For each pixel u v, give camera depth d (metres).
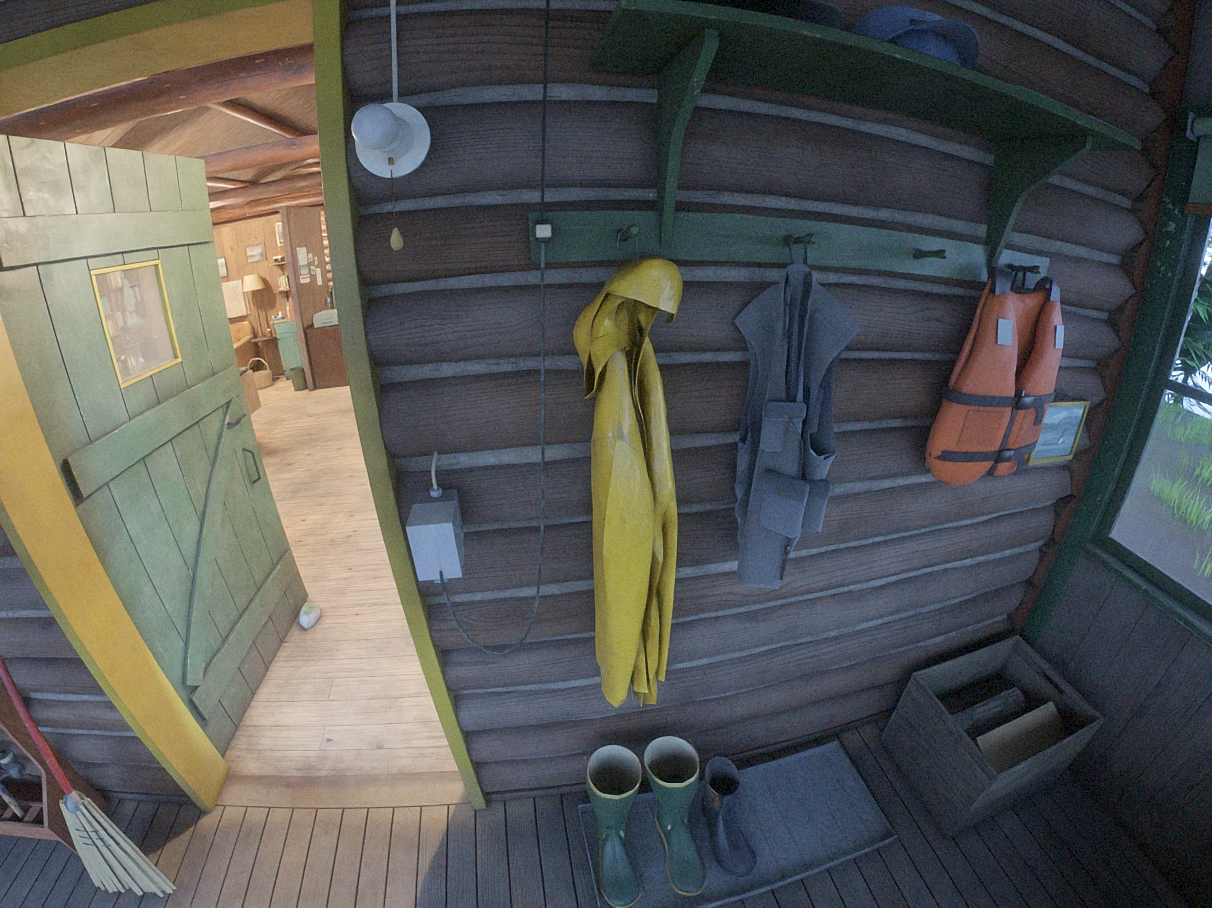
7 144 0.702
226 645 1.592
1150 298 1.050
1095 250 1.035
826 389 0.899
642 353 0.827
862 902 1.106
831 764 1.545
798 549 1.213
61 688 0.977
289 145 2.806
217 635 1.572
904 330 0.993
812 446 0.980
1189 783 0.921
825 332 0.825
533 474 0.994
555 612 1.135
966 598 1.515
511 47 0.651
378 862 1.229
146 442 1.266
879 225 0.903
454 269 0.805
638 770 1.234
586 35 0.661
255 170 6.644
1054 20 0.736
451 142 0.698
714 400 0.979
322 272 5.917
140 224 1.170
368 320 0.800
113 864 0.918
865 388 1.036
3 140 0.690
